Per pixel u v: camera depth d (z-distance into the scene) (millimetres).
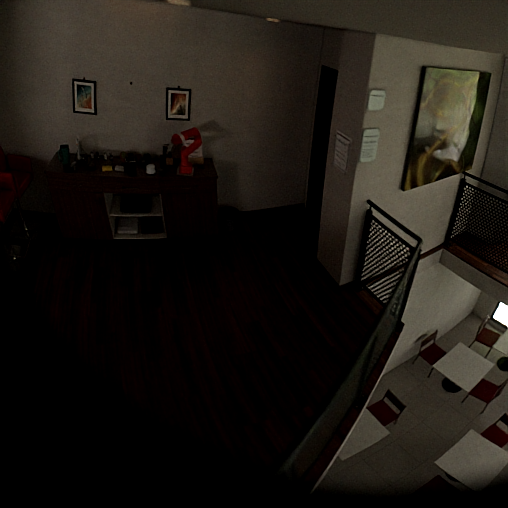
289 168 3709
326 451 706
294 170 3761
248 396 1006
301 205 3866
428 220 3176
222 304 1817
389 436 2012
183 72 2749
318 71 3850
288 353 1514
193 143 2474
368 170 2466
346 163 2468
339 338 1790
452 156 3176
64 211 1520
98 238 1742
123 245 1939
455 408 2563
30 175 1440
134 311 1291
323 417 558
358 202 2438
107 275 1472
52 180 1472
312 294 2278
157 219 2431
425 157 2862
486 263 3067
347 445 1552
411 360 3706
